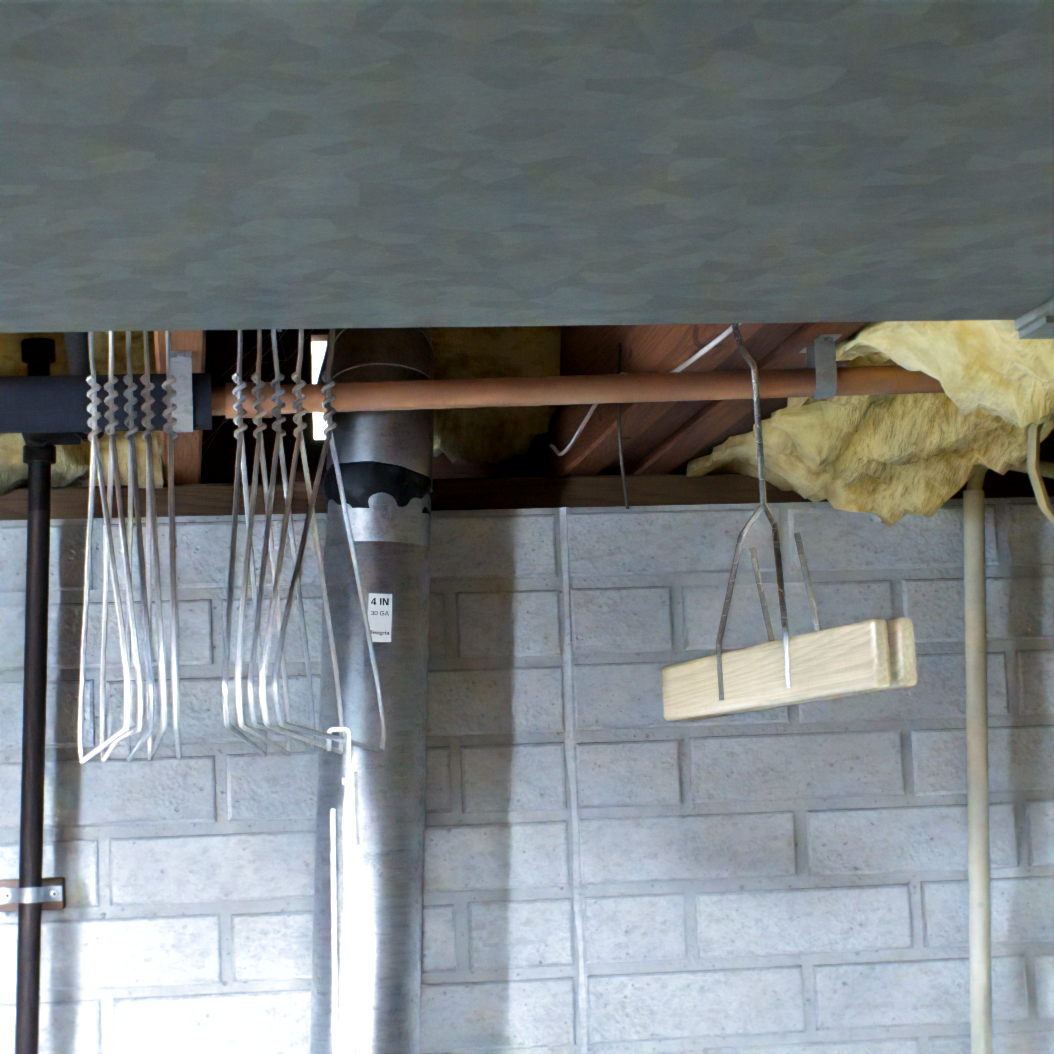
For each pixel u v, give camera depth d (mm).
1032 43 466
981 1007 2436
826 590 2526
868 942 2487
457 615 2475
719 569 2514
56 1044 2371
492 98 485
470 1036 2423
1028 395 1816
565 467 2554
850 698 2516
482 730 2462
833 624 2523
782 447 2303
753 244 619
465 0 429
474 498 2549
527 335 2558
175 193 545
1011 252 642
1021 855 2524
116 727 2414
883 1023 2479
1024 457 2278
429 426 2385
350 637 2331
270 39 444
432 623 2468
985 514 2559
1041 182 571
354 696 2322
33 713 2342
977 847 2455
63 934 2384
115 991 2388
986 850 2456
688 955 2466
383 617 2330
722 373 1888
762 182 559
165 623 2433
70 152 509
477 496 2550
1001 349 1770
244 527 2455
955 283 677
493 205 568
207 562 2446
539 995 2437
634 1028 2445
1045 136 532
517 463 2664
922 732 2521
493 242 604
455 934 2437
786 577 2527
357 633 2329
